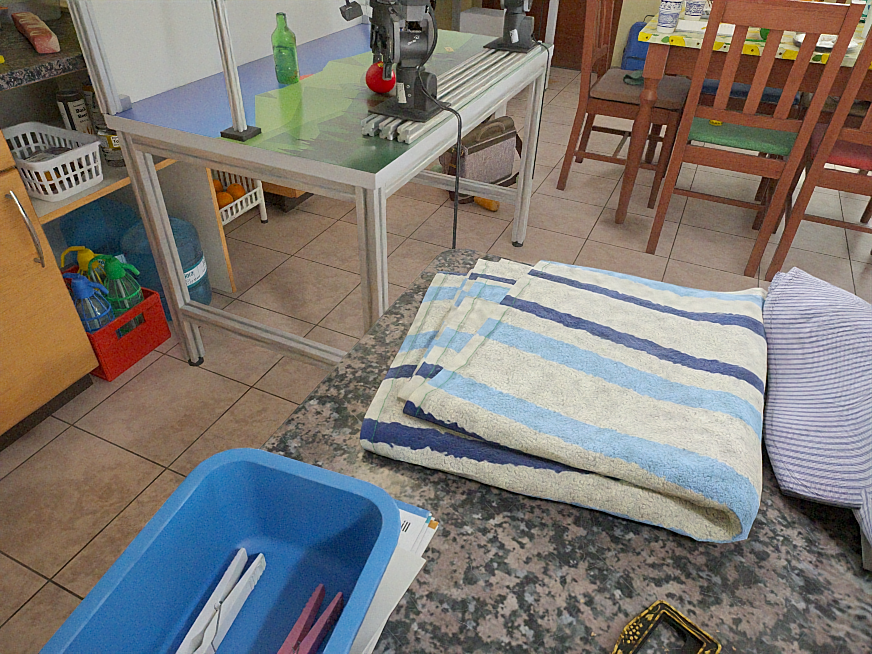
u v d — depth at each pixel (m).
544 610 0.323
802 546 0.358
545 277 0.538
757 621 0.322
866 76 1.984
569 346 0.449
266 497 0.329
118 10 1.326
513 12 1.768
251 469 0.321
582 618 0.320
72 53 1.329
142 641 0.281
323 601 0.318
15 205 1.328
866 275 2.335
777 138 2.147
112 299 1.735
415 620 0.317
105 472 1.494
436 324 0.498
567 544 0.355
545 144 3.339
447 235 2.493
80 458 1.527
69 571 1.287
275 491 0.324
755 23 1.860
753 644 0.312
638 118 2.338
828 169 2.038
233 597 0.306
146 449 1.555
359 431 0.421
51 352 1.509
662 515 0.354
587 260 2.366
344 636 0.248
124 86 1.391
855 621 0.323
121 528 1.372
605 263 2.351
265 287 2.155
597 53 2.679
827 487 0.369
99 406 1.671
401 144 1.261
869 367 0.395
